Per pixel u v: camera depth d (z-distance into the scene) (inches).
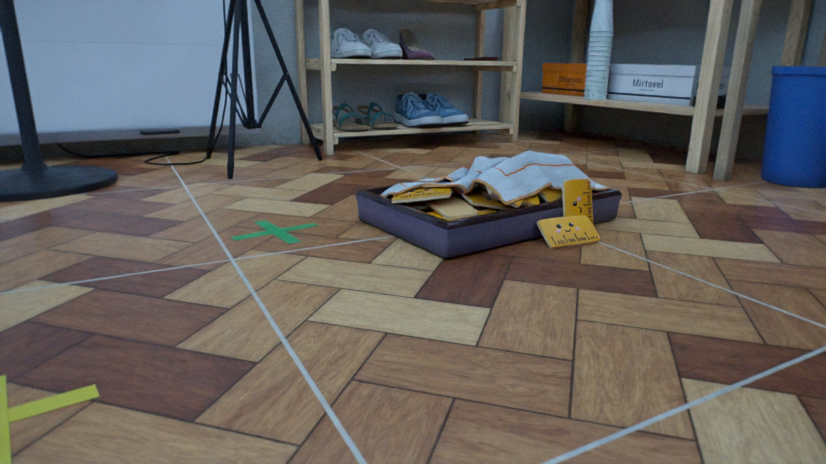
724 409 20.05
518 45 81.32
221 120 66.28
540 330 25.77
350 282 30.96
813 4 65.64
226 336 24.75
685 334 25.60
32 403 19.71
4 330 24.94
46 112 61.63
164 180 55.66
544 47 98.04
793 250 37.52
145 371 21.89
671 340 25.02
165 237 38.14
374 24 82.29
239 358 22.95
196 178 56.80
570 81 85.00
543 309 27.96
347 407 19.84
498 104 96.48
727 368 22.77
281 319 26.44
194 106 68.69
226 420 19.02
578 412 19.76
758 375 22.29
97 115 64.02
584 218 39.13
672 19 82.02
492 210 39.31
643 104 69.32
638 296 29.70
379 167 64.12
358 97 84.01
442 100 82.82
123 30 63.15
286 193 51.09
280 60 61.76
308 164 65.25
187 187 52.83
